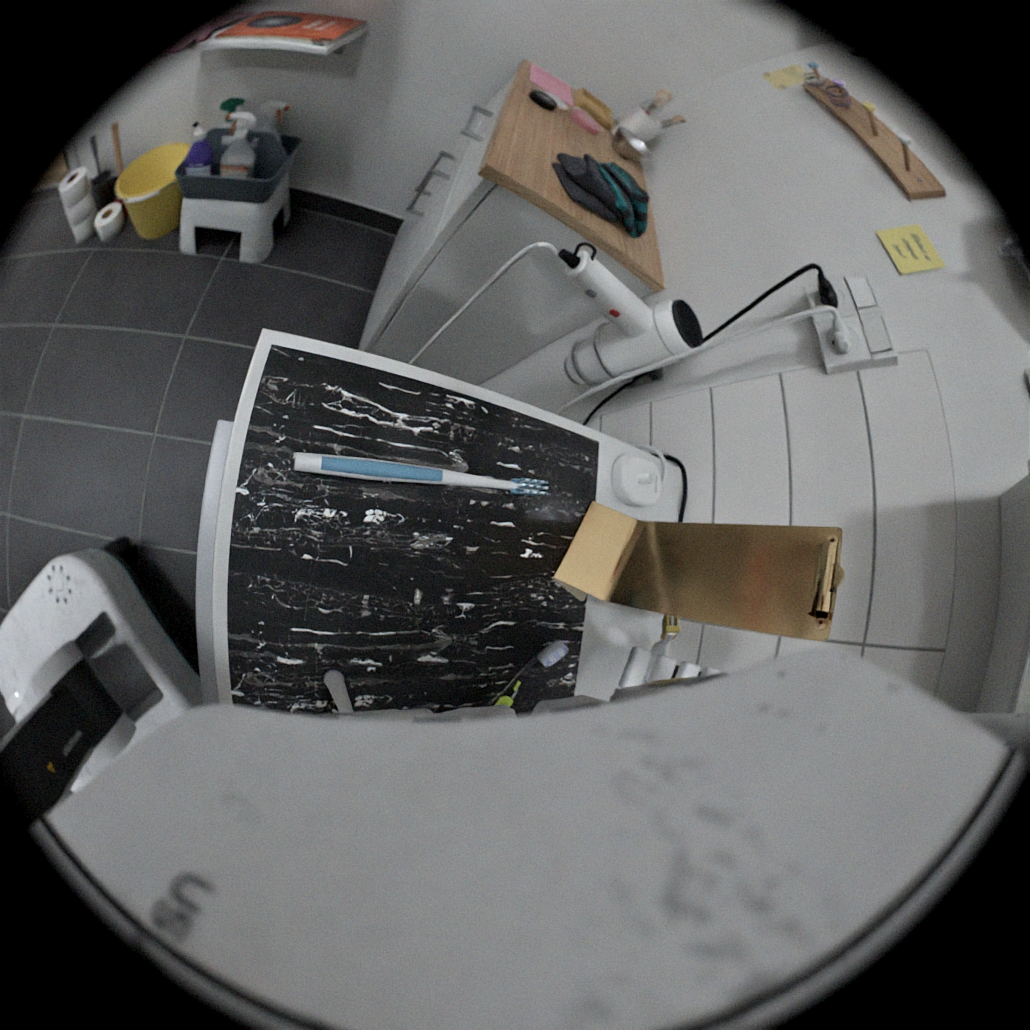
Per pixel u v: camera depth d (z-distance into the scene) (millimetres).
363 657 220
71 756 134
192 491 739
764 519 348
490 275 520
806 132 205
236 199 529
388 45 287
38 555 388
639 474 358
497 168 300
